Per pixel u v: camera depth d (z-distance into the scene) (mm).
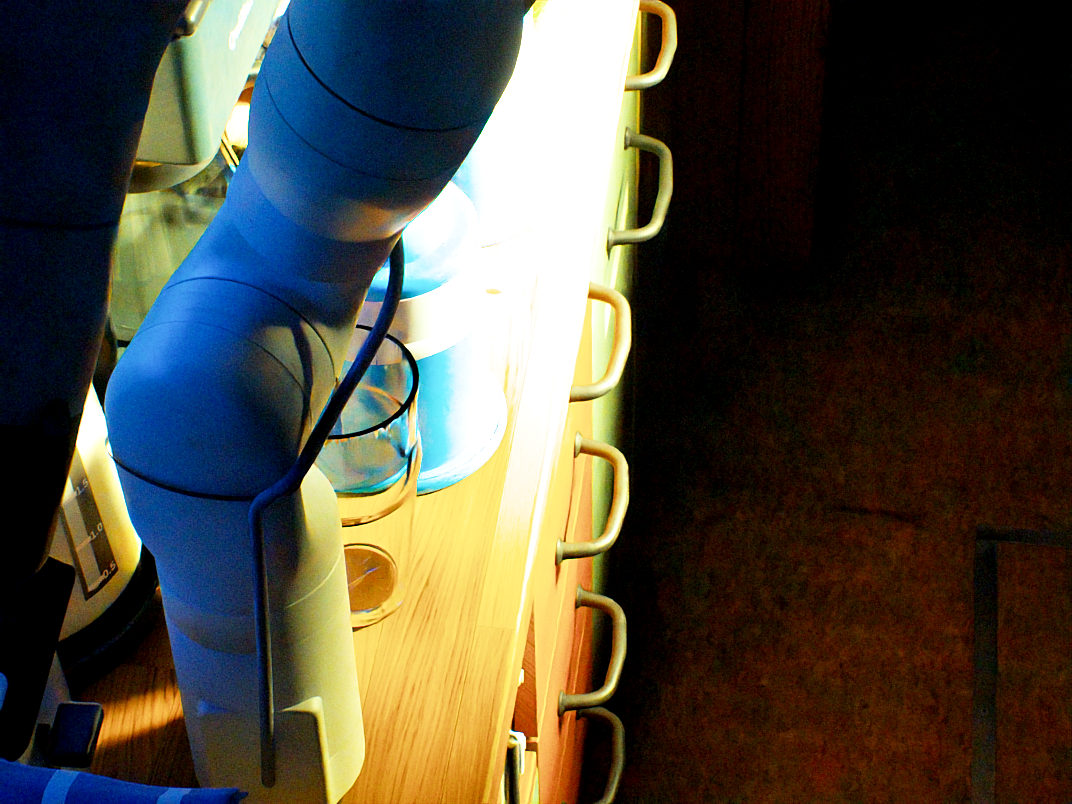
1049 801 2414
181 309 1134
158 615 1431
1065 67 3215
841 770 2447
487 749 1363
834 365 2842
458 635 1420
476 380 1481
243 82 1437
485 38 964
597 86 1768
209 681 1255
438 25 950
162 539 1188
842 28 3283
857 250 2978
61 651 1387
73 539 1350
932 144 3113
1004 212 3020
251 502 1148
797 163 2833
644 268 2526
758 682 2526
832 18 3299
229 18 1394
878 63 3229
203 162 1481
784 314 2903
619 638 2007
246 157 1095
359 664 1407
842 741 2472
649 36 2331
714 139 2825
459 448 1500
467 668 1403
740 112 2793
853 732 2479
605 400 2175
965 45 3252
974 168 3079
